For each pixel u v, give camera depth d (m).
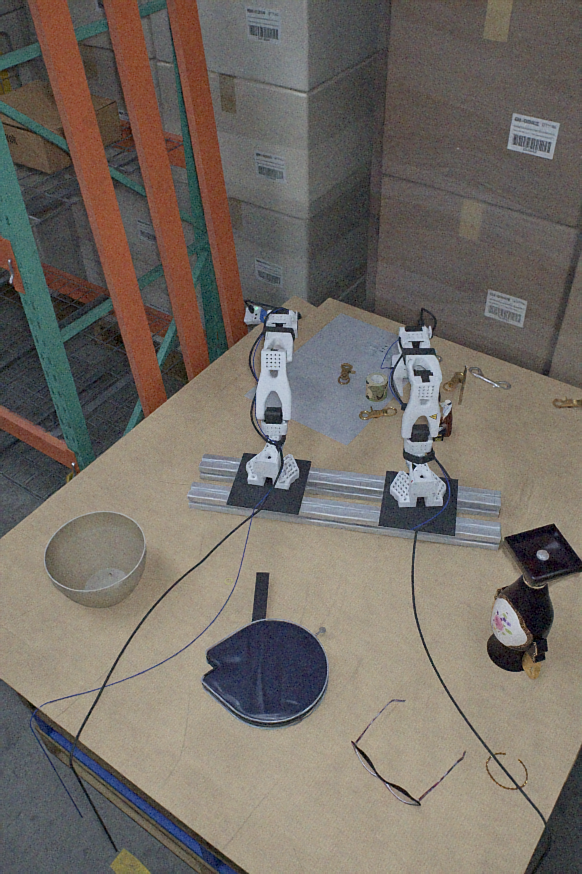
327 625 1.380
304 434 1.742
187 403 1.820
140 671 1.323
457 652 1.333
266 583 1.426
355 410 1.795
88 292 2.551
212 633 1.374
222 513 1.578
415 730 1.233
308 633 1.336
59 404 1.868
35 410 2.726
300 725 1.245
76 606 1.423
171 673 1.319
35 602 1.432
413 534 1.505
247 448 1.714
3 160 1.446
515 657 1.292
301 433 1.745
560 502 1.574
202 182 1.758
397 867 1.087
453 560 1.476
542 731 1.226
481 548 1.495
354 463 1.671
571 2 1.387
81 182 1.483
